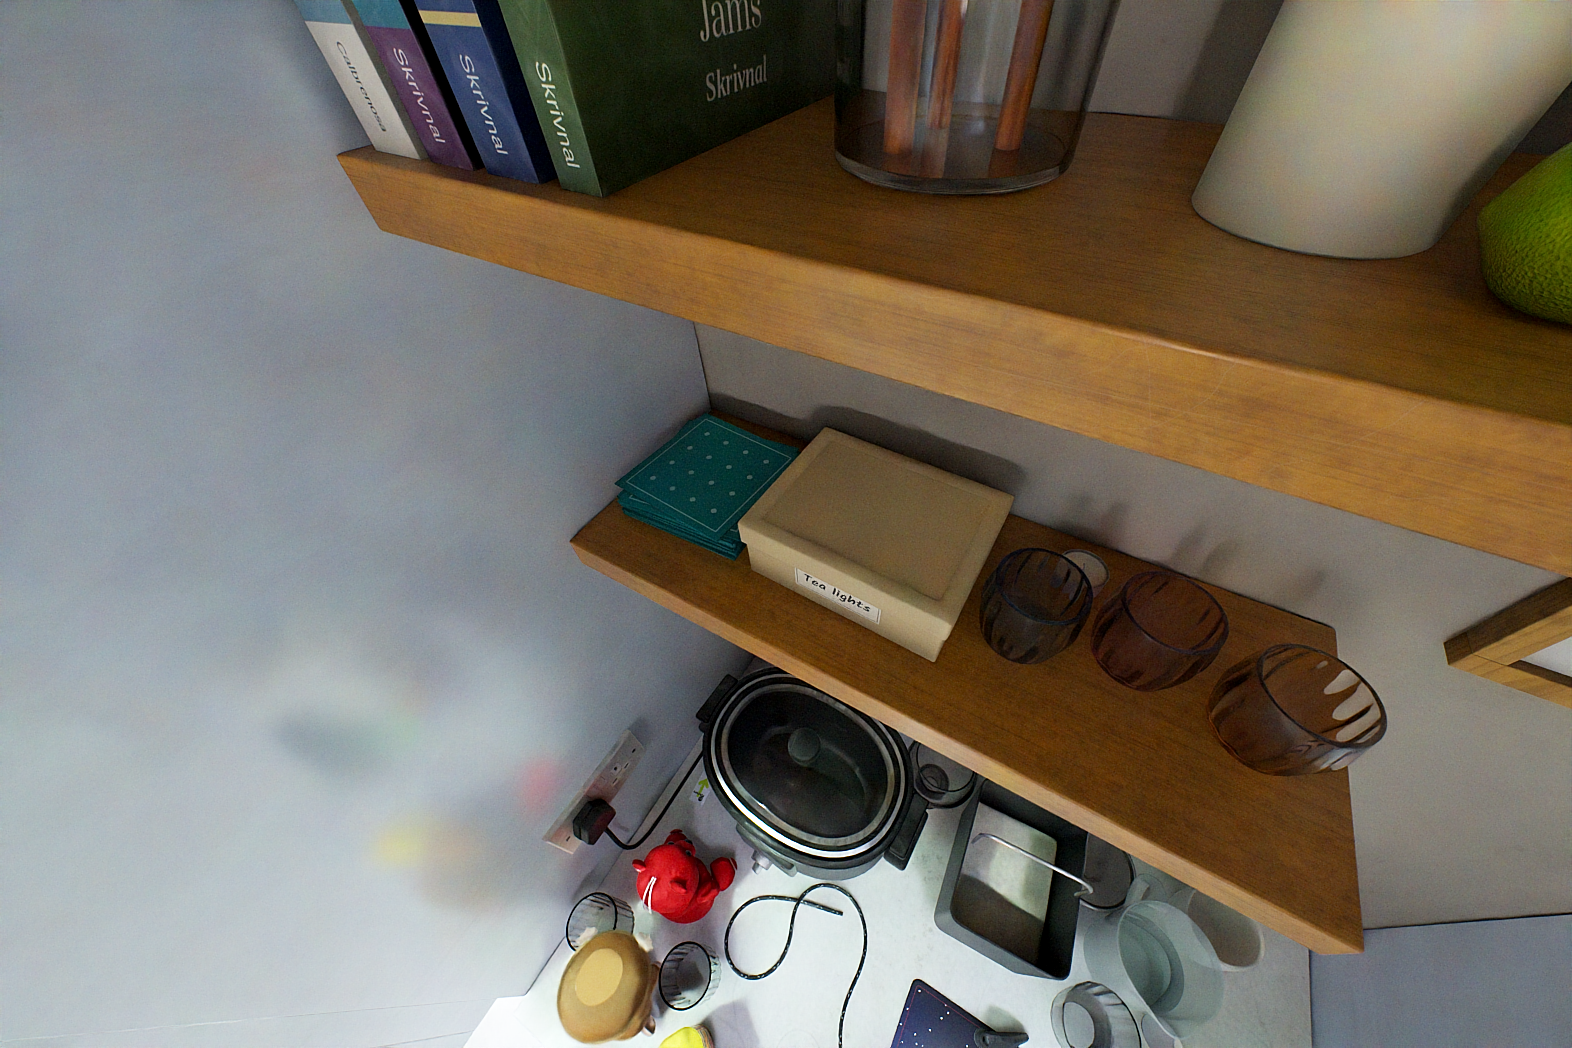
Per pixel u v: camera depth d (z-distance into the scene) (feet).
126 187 0.675
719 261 0.597
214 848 1.042
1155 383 0.455
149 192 0.692
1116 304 0.467
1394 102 0.434
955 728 1.191
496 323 1.157
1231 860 1.017
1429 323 0.436
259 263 0.804
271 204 0.793
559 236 0.699
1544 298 0.405
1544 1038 1.534
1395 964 2.021
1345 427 0.409
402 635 1.228
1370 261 0.512
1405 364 0.399
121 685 0.840
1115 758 1.142
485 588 1.384
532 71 0.596
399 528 1.133
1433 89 0.421
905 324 0.535
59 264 0.653
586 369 1.414
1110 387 0.477
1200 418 0.457
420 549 1.191
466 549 1.293
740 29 0.765
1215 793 1.093
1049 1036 2.236
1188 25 0.790
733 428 1.748
